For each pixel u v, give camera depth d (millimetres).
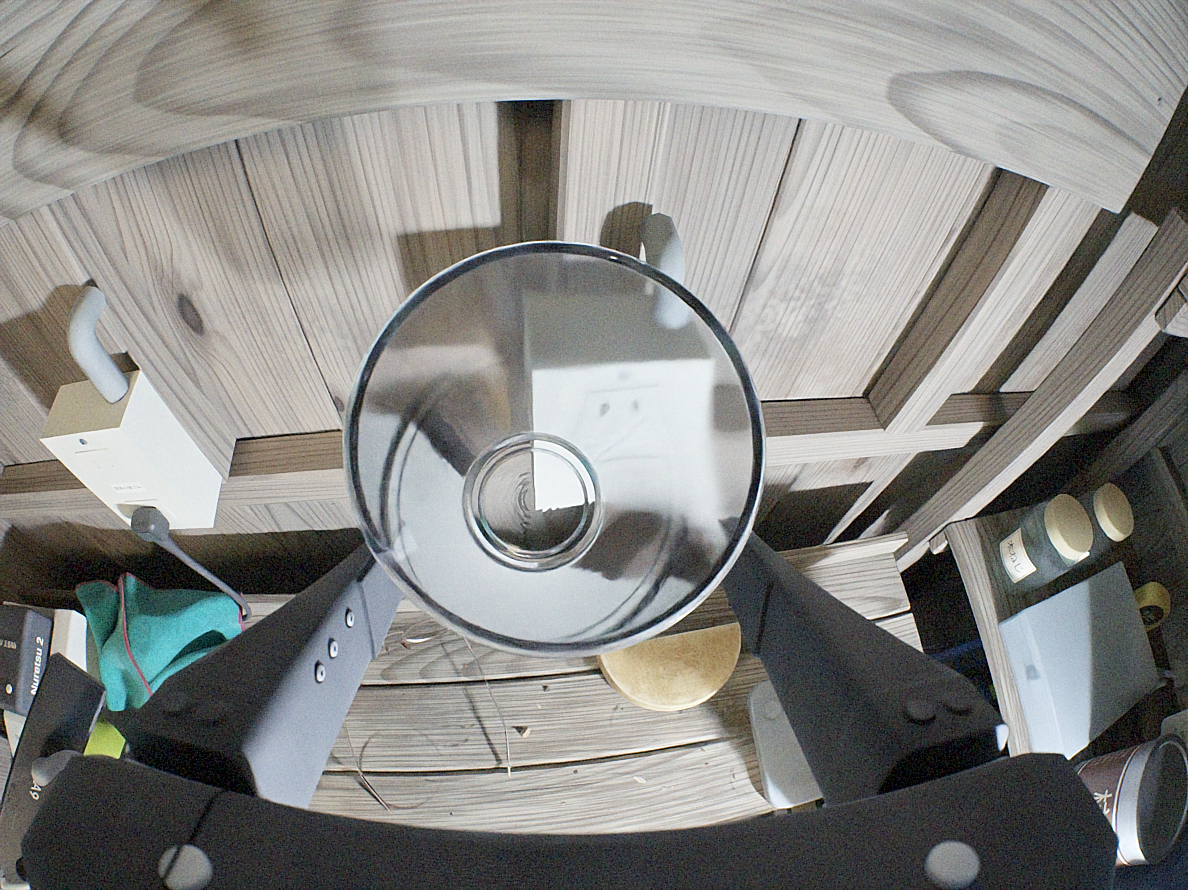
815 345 414
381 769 448
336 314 325
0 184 127
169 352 303
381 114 224
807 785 449
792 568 104
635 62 168
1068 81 157
